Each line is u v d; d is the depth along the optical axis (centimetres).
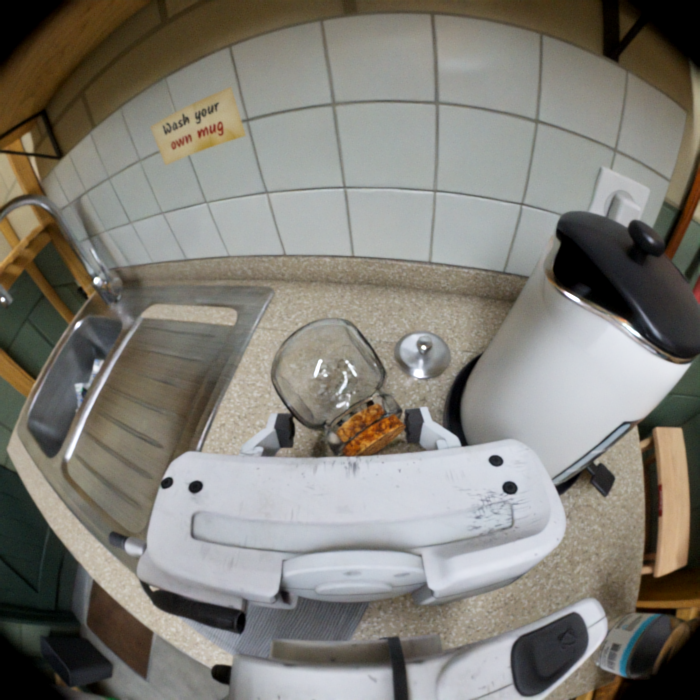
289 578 8.1
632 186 16.4
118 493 25.3
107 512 23.8
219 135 26.0
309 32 15.0
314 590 8.9
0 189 29.2
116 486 26.2
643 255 8.0
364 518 10.4
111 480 26.7
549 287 10.3
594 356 9.9
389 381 31.9
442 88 18.2
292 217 35.3
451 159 24.4
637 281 8.0
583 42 7.7
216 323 40.9
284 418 17.6
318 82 20.0
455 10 10.8
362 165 27.6
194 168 30.5
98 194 34.1
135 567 19.2
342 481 12.2
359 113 22.4
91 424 32.2
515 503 9.9
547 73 12.6
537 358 13.4
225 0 10.9
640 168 14.6
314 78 19.7
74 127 22.0
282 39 15.7
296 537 9.8
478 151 22.7
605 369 9.5
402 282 39.8
